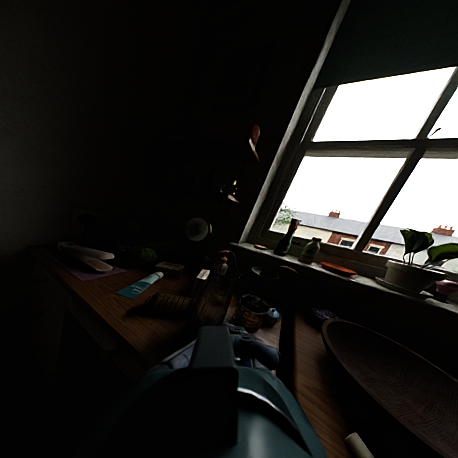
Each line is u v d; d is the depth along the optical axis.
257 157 0.563
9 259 0.484
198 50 0.703
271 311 0.374
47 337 0.468
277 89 0.564
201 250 0.748
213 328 0.061
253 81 0.588
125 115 0.577
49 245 0.526
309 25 0.511
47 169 0.471
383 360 0.301
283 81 0.553
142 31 0.519
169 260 0.651
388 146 0.540
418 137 0.542
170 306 0.312
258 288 0.463
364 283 0.443
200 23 0.661
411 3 0.430
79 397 0.417
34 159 0.442
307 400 0.210
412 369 0.280
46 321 0.467
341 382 0.250
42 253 0.459
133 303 0.333
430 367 0.273
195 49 0.690
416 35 0.427
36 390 0.528
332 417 0.196
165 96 0.667
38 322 0.506
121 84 0.531
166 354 0.236
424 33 0.420
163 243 0.695
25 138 0.415
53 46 0.392
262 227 0.738
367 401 0.191
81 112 0.480
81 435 0.355
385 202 0.547
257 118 0.601
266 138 0.587
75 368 0.502
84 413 0.390
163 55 0.598
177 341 0.263
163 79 0.633
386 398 0.230
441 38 0.407
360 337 0.338
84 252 0.429
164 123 0.713
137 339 0.249
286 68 0.547
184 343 0.262
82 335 0.472
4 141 0.391
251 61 0.591
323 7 0.492
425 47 0.420
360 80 0.483
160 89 0.639
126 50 0.506
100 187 0.607
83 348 0.495
